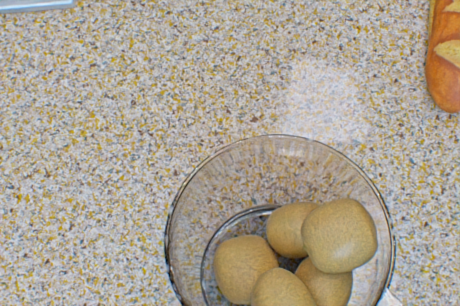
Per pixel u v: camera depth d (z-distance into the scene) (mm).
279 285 497
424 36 671
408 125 637
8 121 643
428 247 595
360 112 642
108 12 685
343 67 660
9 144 634
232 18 681
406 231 600
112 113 645
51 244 599
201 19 681
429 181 617
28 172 624
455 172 620
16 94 653
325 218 505
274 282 499
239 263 534
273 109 644
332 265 505
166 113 644
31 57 667
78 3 689
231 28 677
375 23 677
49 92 653
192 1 689
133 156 629
